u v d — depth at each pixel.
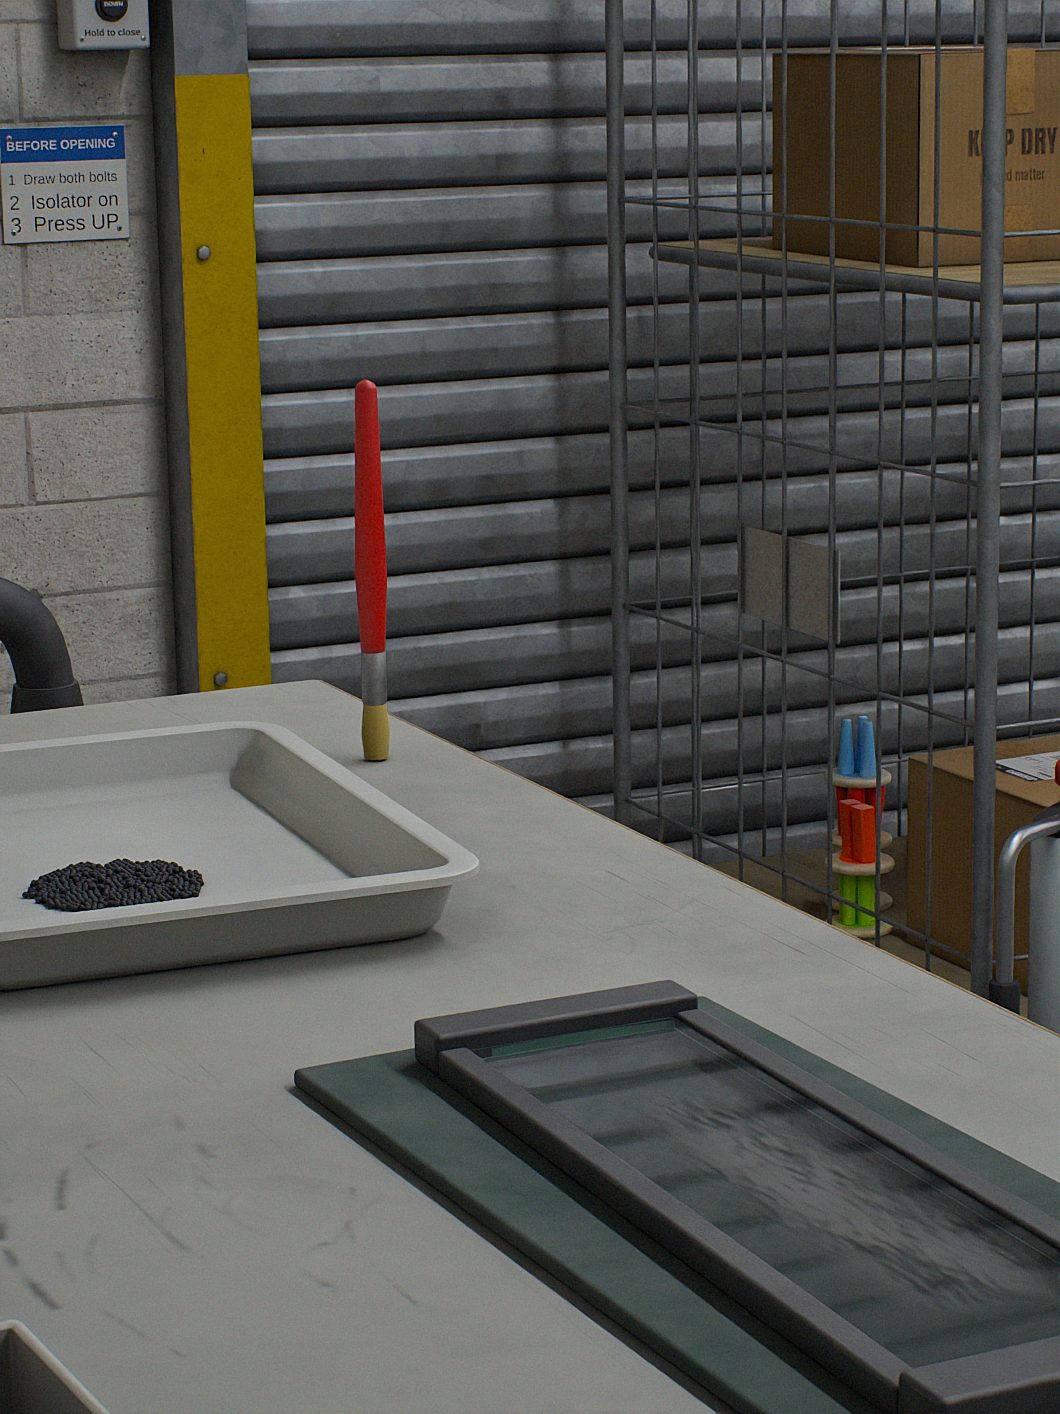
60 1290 0.818
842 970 1.080
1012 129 3.233
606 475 3.871
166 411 3.657
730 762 4.030
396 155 3.667
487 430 3.789
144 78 3.577
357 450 1.366
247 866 1.212
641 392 3.870
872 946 1.111
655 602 3.759
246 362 3.606
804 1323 0.754
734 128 3.859
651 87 3.797
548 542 3.853
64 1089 0.973
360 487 1.369
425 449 3.765
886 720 4.124
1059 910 2.966
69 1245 0.848
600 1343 0.780
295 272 3.642
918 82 3.179
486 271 3.747
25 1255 0.842
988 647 3.026
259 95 3.579
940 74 3.185
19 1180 0.897
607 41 3.591
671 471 3.911
